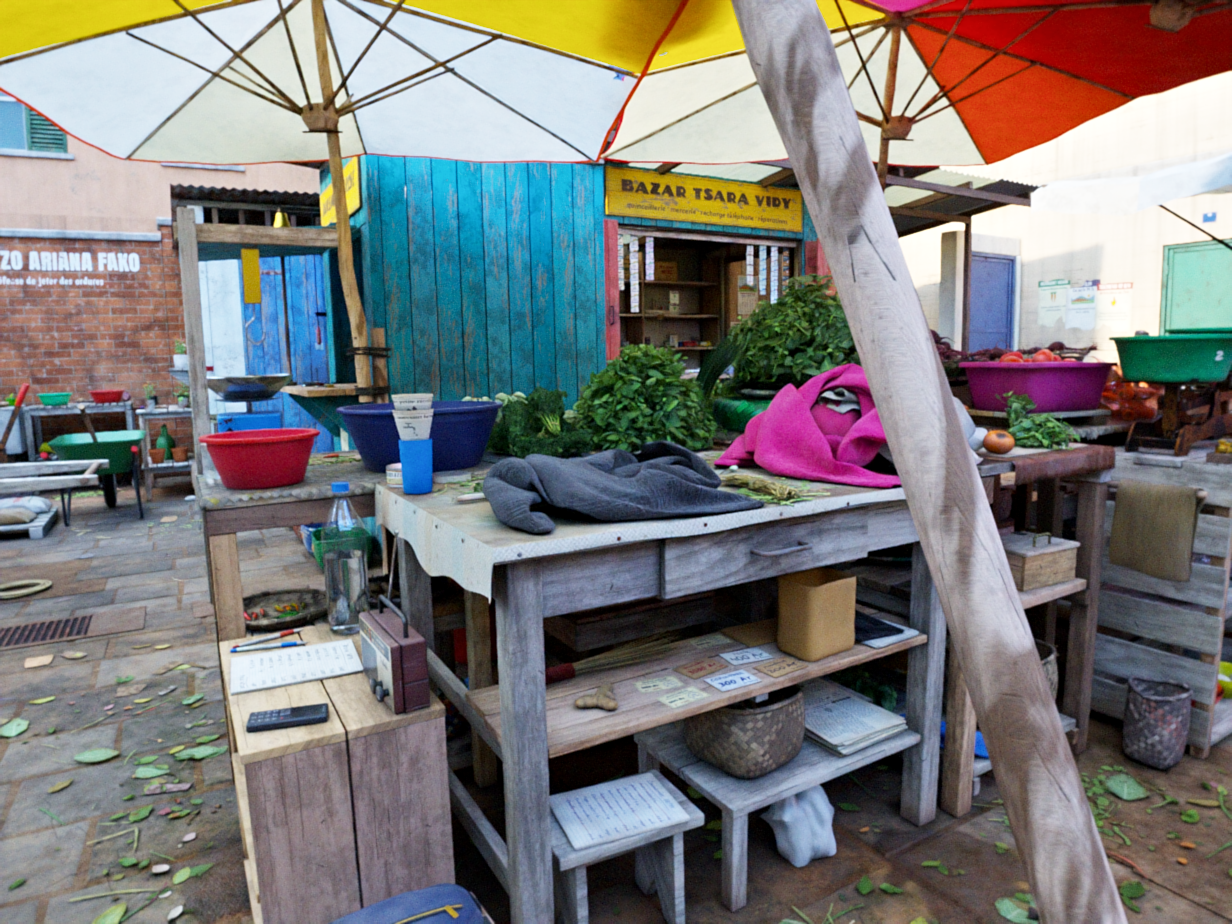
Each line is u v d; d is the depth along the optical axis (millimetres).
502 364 4038
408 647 1156
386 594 1824
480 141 3425
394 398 1459
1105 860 529
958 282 7811
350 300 2608
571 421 2463
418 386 3826
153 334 7120
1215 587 1801
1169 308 7118
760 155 3936
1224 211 6598
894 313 553
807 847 1534
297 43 2705
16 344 6583
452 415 1723
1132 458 1950
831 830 1587
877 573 1964
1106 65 2856
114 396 6592
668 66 2869
